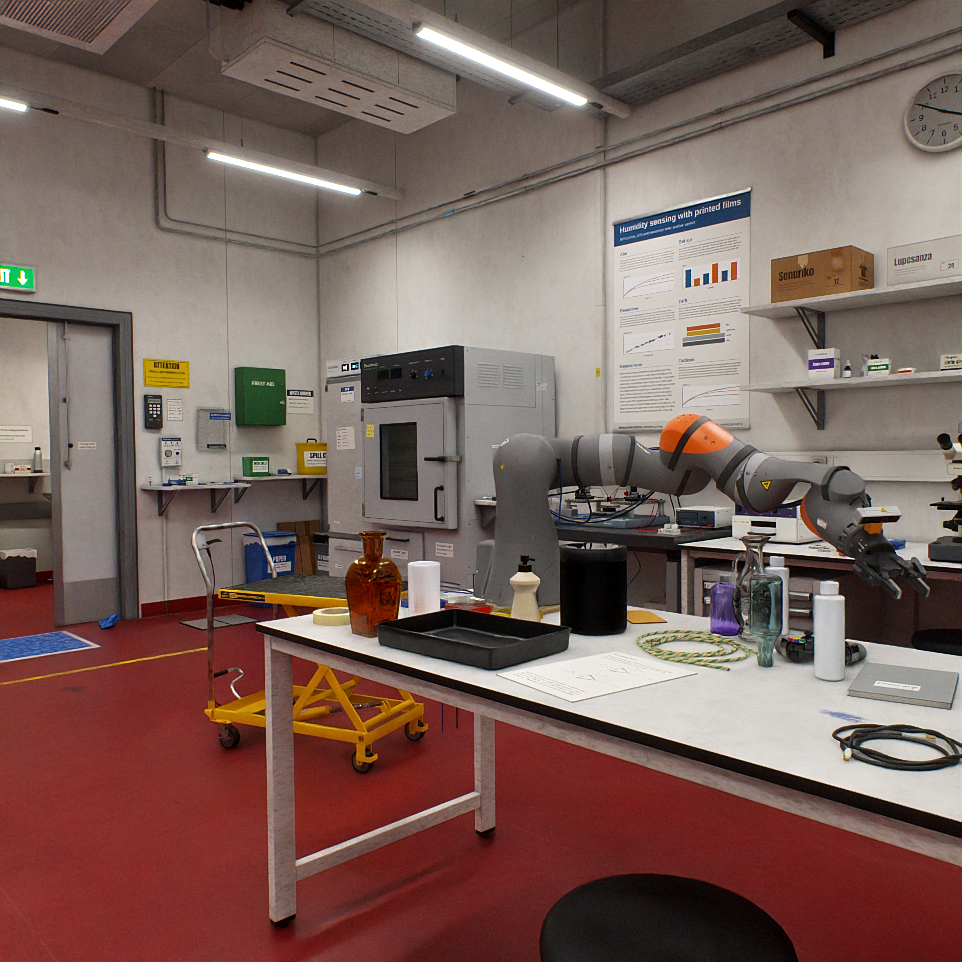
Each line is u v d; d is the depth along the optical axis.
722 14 4.250
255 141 6.582
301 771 3.064
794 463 1.901
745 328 4.206
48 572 7.860
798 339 4.012
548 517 2.179
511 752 3.238
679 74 4.215
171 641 5.254
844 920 2.056
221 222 6.399
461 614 1.925
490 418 4.680
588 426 4.956
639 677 1.486
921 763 1.052
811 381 3.660
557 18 4.579
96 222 5.770
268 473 6.455
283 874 2.043
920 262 3.345
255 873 2.316
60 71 5.596
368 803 2.776
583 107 4.605
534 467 2.132
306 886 2.244
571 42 4.964
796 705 1.321
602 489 4.894
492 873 2.304
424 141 5.958
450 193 5.775
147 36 5.277
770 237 4.099
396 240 6.222
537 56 5.161
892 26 3.663
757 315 3.982
